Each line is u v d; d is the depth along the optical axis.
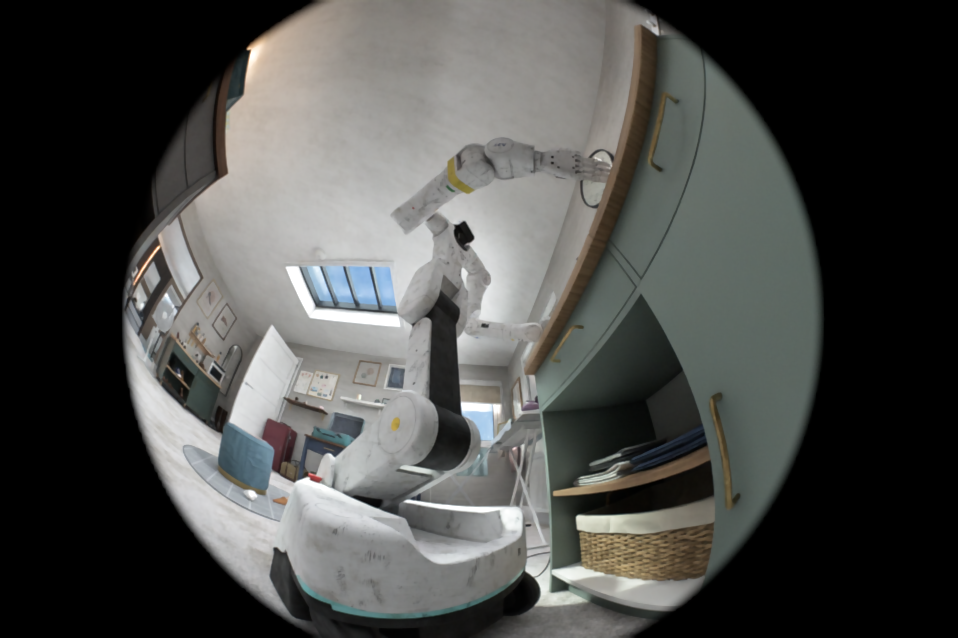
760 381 0.070
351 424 2.613
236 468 0.523
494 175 0.450
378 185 1.623
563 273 1.896
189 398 0.981
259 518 0.324
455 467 0.427
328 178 1.490
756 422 0.060
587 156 1.325
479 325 1.049
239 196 1.292
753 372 0.084
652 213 0.278
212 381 1.609
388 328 3.041
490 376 3.582
